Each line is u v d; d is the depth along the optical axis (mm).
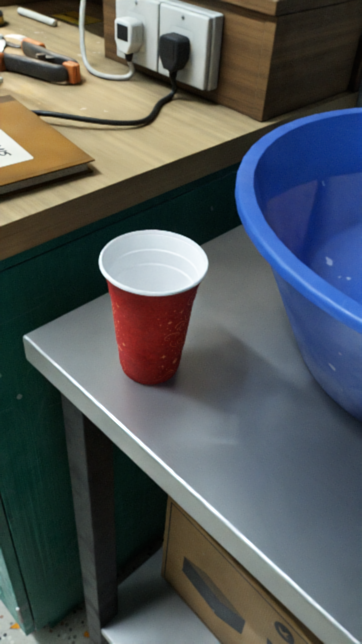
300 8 648
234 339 521
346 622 338
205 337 521
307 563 364
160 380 472
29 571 862
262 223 388
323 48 718
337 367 408
